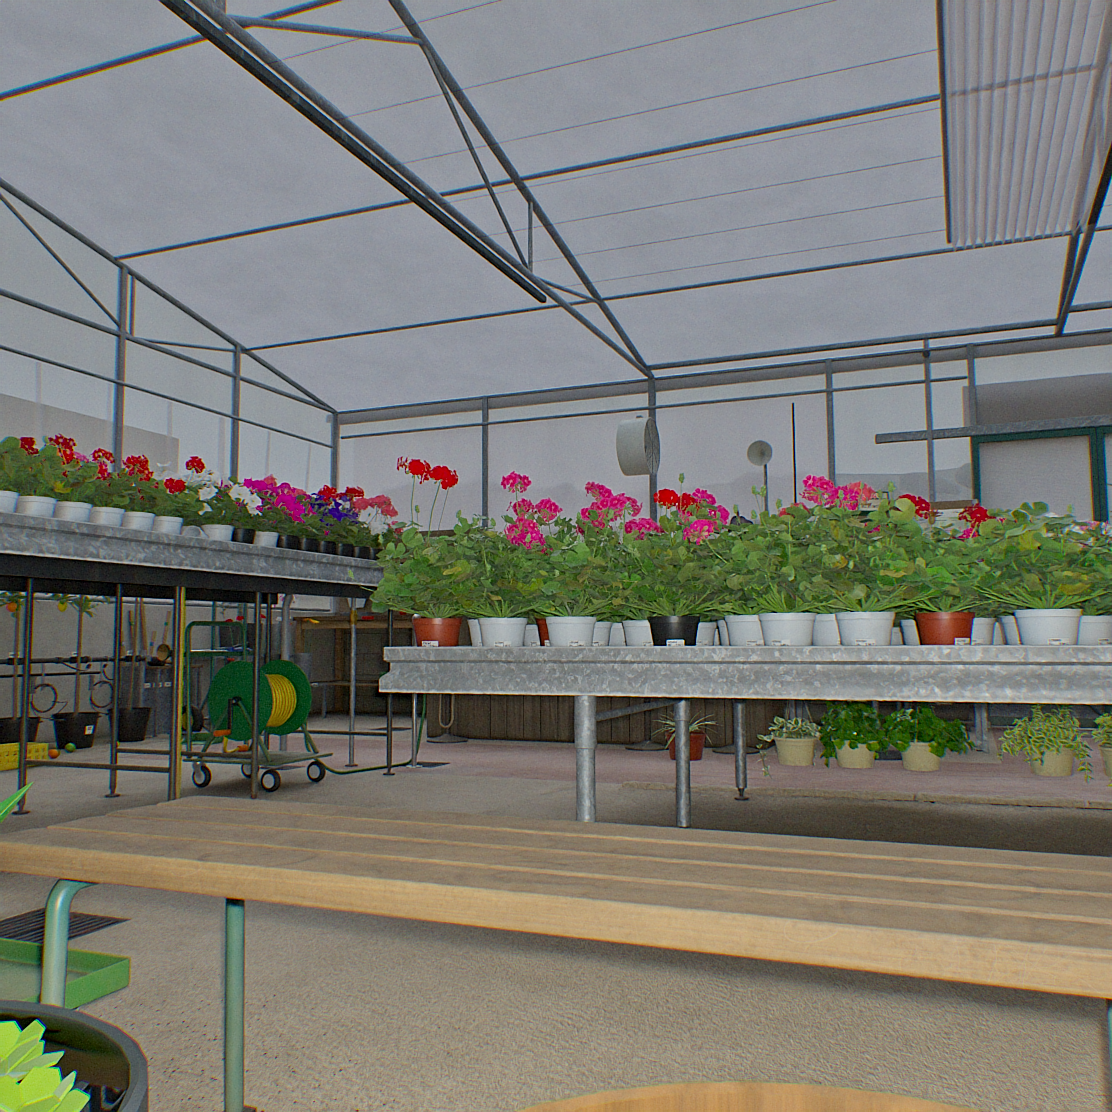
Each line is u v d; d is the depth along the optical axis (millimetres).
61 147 6312
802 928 804
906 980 1958
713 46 5145
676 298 7576
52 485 3172
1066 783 4602
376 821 1276
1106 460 7363
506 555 2667
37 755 5441
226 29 3776
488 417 9501
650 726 6187
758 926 817
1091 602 2535
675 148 5884
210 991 1917
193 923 2382
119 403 7518
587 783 2486
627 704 6416
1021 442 7590
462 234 5389
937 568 2259
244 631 5044
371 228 6945
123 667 7283
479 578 2689
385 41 5262
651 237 6833
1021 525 2155
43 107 5955
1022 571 2174
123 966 1508
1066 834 3409
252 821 1264
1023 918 808
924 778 4792
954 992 1890
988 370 7852
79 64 5585
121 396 7538
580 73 5384
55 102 5905
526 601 2632
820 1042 1659
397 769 5236
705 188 6275
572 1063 1582
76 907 2532
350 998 1875
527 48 5240
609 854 1062
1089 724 7251
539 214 6578
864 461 8153
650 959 2095
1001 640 2810
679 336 8153
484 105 5689
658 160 6043
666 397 8842
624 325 8050
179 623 3716
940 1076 1528
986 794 4293
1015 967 744
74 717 6314
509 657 2539
